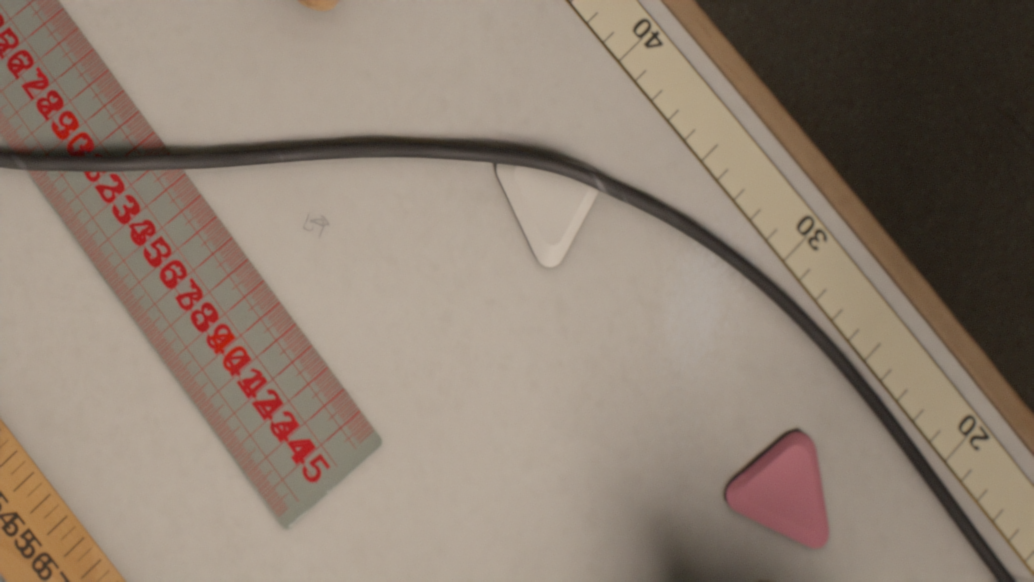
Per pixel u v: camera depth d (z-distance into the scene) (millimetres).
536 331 860
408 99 884
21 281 859
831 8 1862
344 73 886
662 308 864
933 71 1850
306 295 861
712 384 856
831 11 1862
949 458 849
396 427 848
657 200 875
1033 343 1787
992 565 833
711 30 896
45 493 832
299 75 885
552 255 864
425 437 847
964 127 1837
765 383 856
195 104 881
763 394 855
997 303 1796
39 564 824
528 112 884
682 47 893
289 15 892
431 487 842
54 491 832
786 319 864
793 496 840
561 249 865
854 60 1850
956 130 1836
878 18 1861
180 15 891
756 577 836
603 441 849
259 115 880
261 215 869
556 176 872
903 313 866
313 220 869
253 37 889
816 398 855
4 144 874
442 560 835
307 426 844
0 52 881
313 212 870
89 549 826
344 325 858
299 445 842
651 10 897
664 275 867
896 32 1858
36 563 824
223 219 868
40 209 867
